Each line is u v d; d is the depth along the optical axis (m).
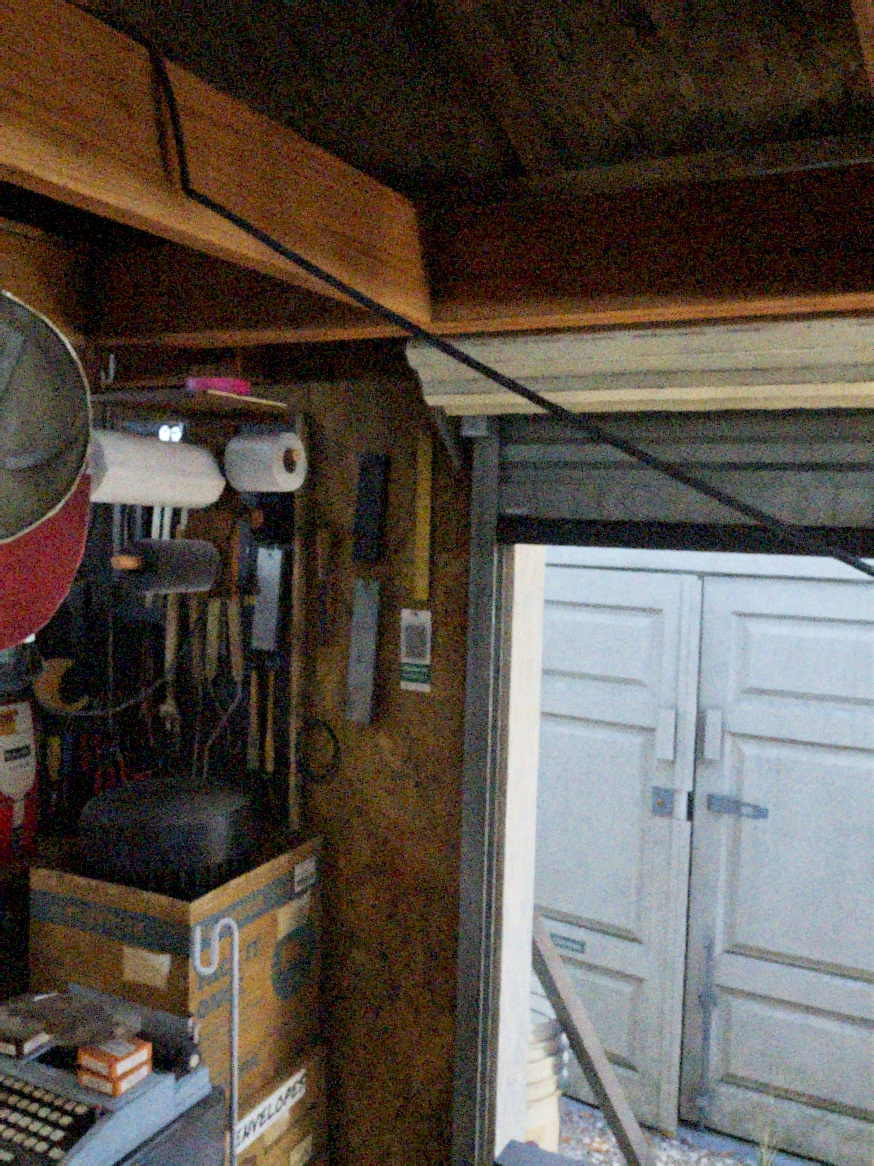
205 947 1.712
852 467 1.553
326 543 2.007
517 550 1.874
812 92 1.571
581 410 1.563
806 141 1.598
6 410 0.813
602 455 1.720
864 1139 2.943
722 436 1.644
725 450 1.628
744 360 1.359
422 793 1.966
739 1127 3.105
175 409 1.719
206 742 2.170
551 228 1.274
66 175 0.807
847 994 2.944
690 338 1.349
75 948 1.781
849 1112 2.968
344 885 2.058
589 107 1.691
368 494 1.962
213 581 1.812
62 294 1.585
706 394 1.414
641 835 3.133
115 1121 1.343
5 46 0.751
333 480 2.022
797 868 2.992
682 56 1.553
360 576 2.005
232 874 1.822
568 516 1.737
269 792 2.083
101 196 0.841
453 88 1.709
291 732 2.064
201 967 1.599
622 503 1.705
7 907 2.179
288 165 1.059
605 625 3.163
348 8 1.590
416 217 1.301
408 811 1.982
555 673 3.274
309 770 2.083
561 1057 2.382
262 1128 1.840
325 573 2.017
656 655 3.084
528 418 1.787
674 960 3.075
